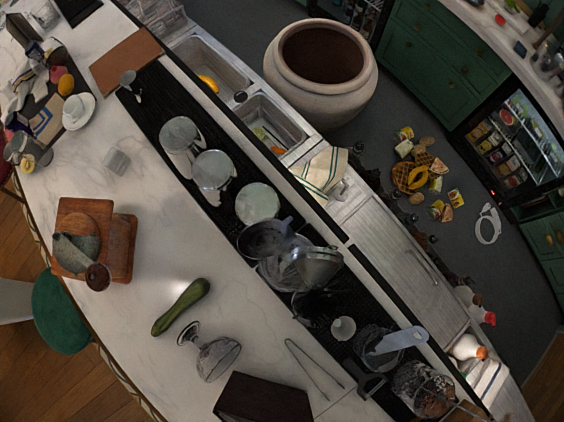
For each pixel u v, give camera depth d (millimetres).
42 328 934
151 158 729
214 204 611
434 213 1693
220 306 673
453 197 1720
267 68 1348
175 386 641
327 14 1844
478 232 1707
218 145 728
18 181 727
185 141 534
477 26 984
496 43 954
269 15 2016
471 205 1774
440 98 1613
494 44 977
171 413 629
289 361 652
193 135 536
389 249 926
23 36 783
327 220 703
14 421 1490
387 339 562
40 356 1619
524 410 815
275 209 514
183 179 716
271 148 1151
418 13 1239
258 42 1968
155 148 720
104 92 754
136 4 1114
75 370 1614
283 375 647
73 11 844
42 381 1586
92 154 734
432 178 1695
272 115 1099
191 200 711
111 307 671
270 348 657
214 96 755
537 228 1489
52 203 714
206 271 685
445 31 1191
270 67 1333
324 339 649
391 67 1769
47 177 727
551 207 1314
